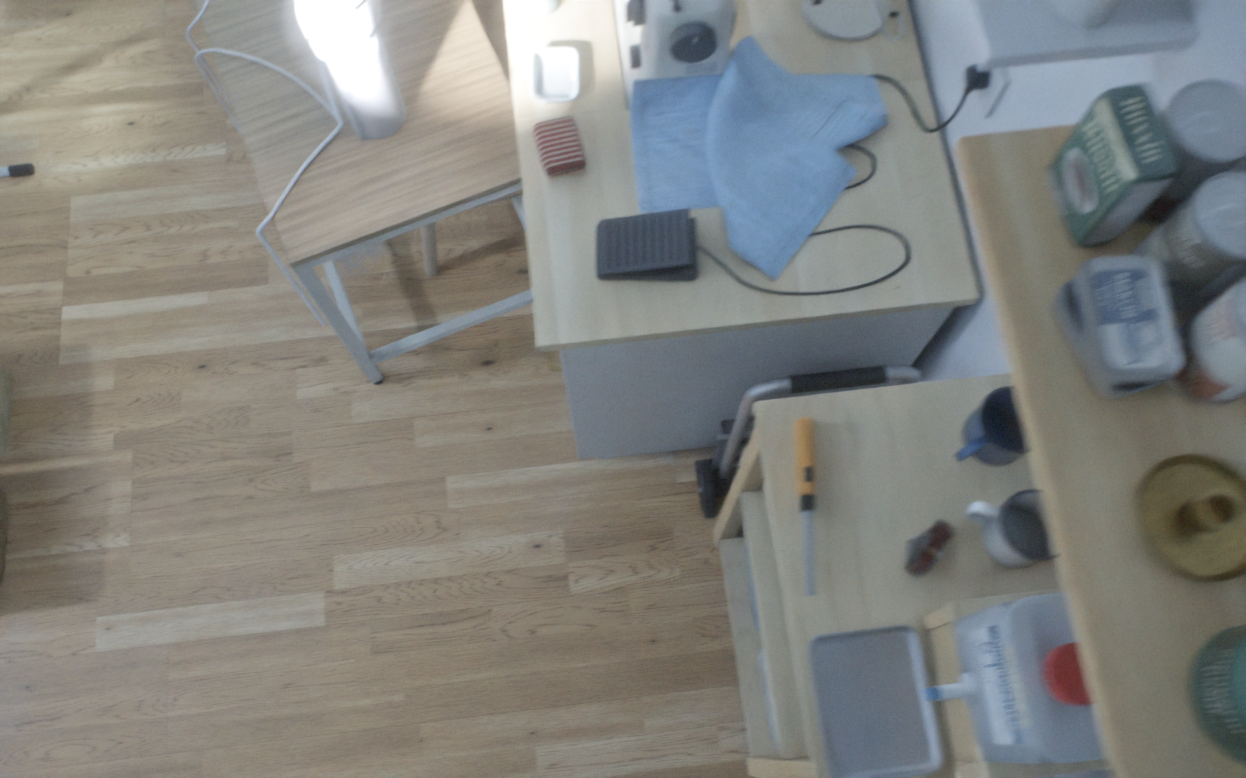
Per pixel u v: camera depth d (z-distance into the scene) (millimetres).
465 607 2137
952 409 1368
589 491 2214
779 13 1712
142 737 2058
